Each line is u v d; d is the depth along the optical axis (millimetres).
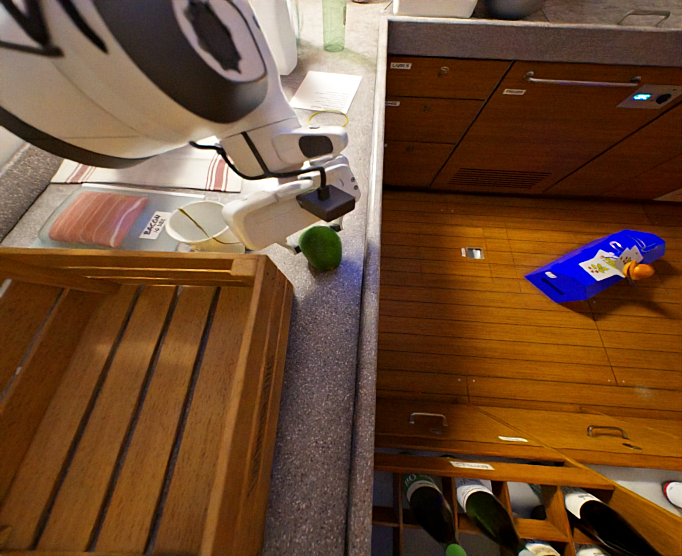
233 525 164
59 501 256
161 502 262
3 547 241
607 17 771
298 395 307
